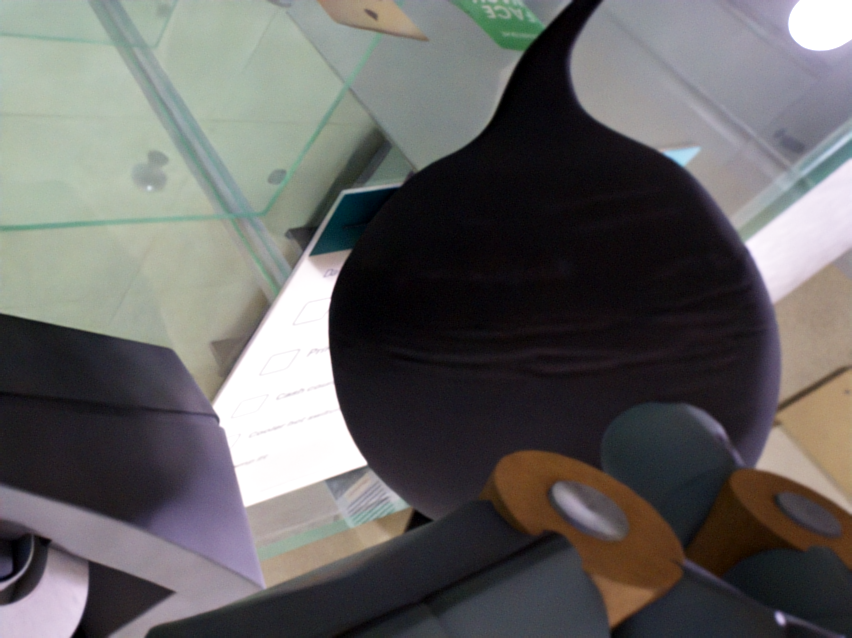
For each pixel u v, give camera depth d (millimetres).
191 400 191
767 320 144
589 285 137
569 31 161
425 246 155
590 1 157
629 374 134
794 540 83
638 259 138
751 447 143
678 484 96
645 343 134
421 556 57
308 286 212
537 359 137
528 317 139
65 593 149
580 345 135
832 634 61
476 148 166
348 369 169
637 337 134
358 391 166
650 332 135
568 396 136
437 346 147
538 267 141
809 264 1079
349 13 298
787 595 79
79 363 168
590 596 56
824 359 1490
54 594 147
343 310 171
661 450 100
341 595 52
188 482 171
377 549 64
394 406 156
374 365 159
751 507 87
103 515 145
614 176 146
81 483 145
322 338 244
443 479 153
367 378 162
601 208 142
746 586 82
